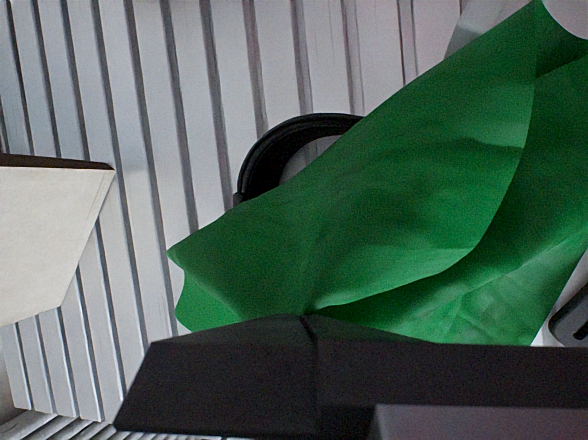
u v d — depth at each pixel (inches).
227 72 10.86
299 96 10.25
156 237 12.56
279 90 10.39
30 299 12.79
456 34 7.18
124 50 12.01
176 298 12.57
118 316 13.60
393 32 9.19
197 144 11.52
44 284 12.97
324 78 9.92
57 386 15.32
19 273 11.63
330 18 9.67
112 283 13.49
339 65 9.74
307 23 9.89
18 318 12.83
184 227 12.09
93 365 14.63
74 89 13.04
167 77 11.58
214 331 2.06
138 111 12.14
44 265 12.41
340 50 9.68
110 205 13.05
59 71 13.08
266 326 2.54
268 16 10.23
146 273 12.88
